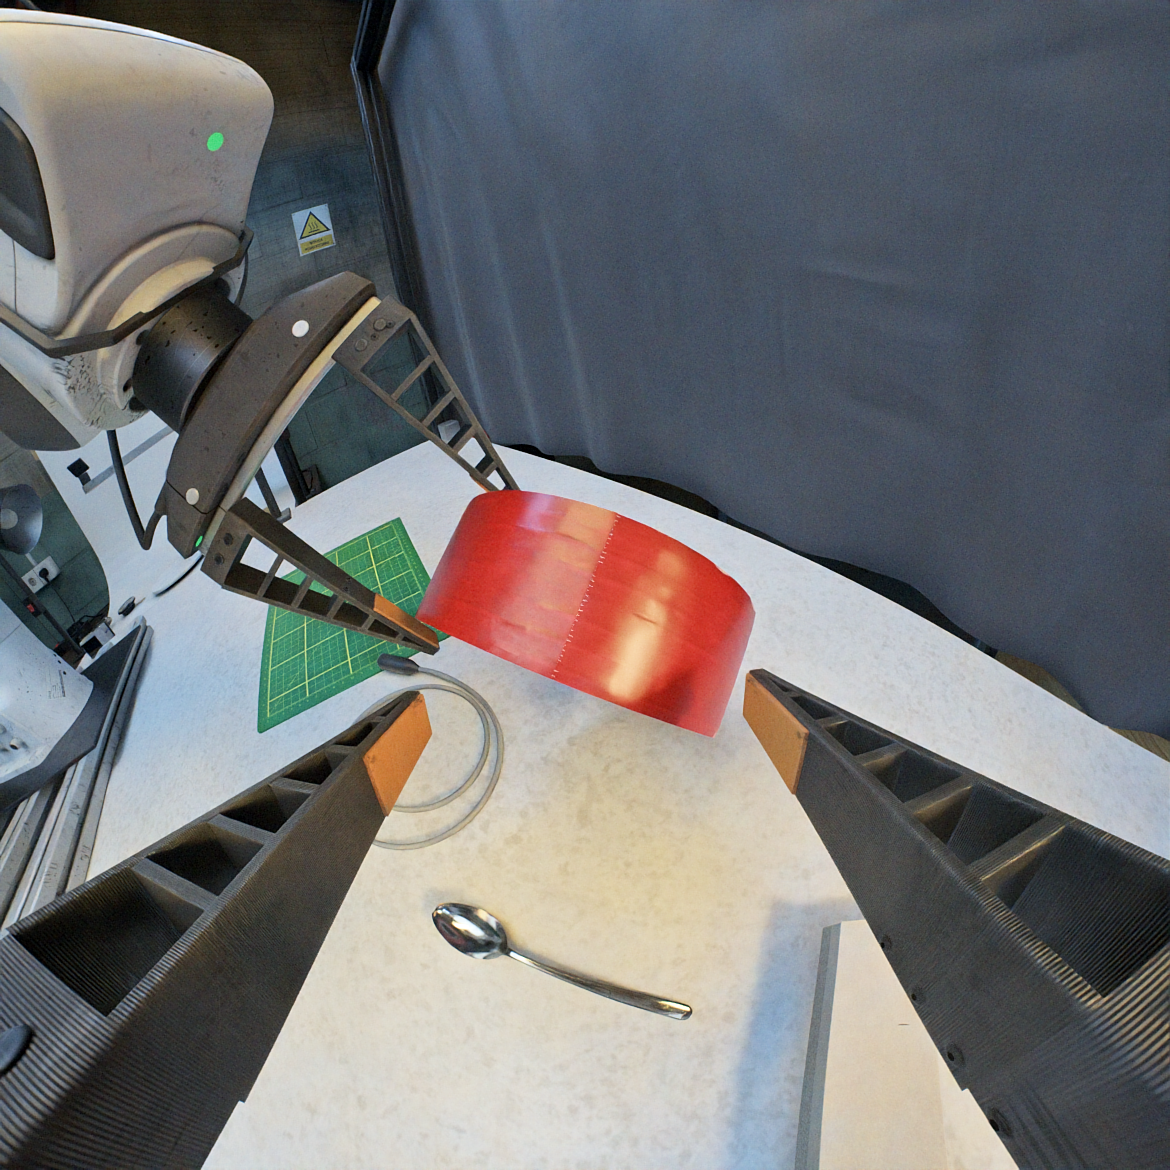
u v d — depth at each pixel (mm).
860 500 297
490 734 265
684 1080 84
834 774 55
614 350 438
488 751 252
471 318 602
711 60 126
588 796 221
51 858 117
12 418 57
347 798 59
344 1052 94
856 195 145
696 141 189
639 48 146
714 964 130
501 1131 70
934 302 158
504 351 611
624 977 133
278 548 123
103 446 737
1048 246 76
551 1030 113
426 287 687
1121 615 113
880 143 109
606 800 217
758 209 204
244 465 110
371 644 353
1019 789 132
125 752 260
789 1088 70
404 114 378
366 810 64
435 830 212
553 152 282
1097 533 120
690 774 221
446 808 224
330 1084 79
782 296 243
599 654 109
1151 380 65
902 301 175
